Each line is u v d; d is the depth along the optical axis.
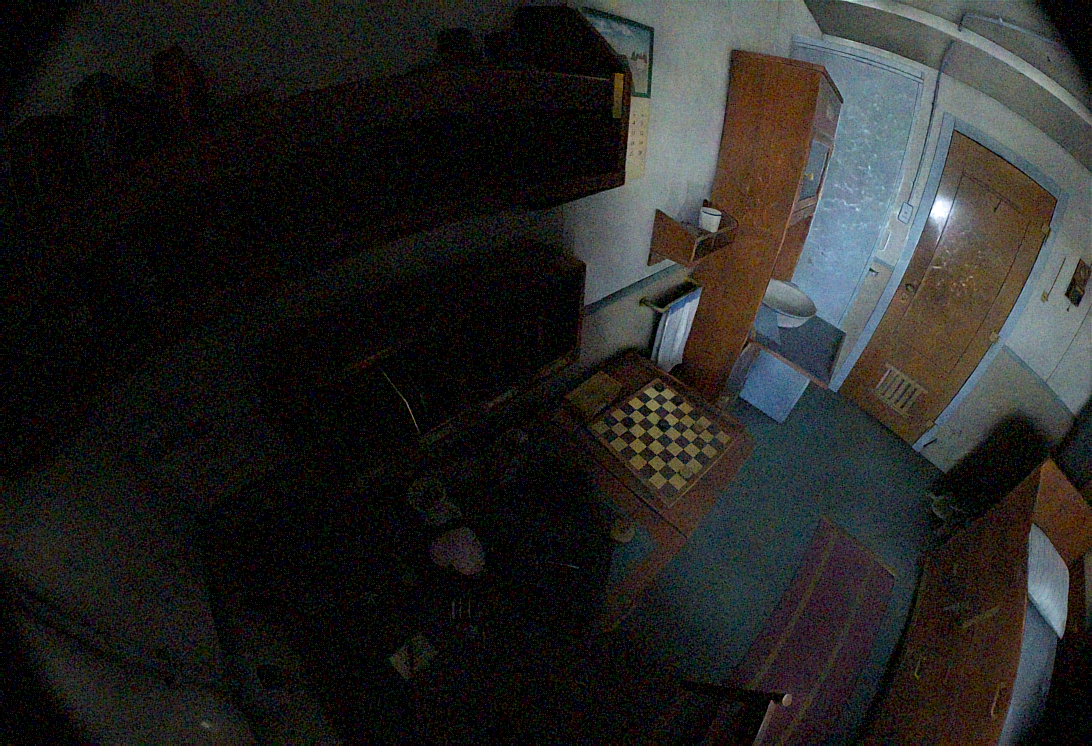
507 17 0.342
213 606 0.277
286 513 0.468
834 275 1.251
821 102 0.611
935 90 0.664
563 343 0.676
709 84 0.695
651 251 0.912
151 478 0.288
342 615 0.503
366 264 0.441
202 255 0.182
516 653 0.490
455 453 0.784
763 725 0.299
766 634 0.981
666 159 0.756
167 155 0.105
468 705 0.404
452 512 0.684
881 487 1.413
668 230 0.837
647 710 0.561
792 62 0.565
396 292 0.473
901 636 0.768
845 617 0.943
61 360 0.099
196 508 0.371
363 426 0.531
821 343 1.138
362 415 0.549
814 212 1.111
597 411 0.920
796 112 0.647
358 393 0.528
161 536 0.252
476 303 0.446
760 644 0.955
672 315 1.040
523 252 0.569
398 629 0.498
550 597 0.501
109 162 0.078
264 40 0.182
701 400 0.947
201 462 0.359
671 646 1.010
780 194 0.816
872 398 1.780
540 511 0.716
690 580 1.211
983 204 0.745
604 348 1.034
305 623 0.444
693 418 0.895
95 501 0.147
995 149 0.533
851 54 0.678
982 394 1.058
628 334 1.094
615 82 0.308
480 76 0.229
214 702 0.147
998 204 0.645
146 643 0.115
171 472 0.320
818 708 0.671
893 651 0.731
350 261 0.421
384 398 0.572
